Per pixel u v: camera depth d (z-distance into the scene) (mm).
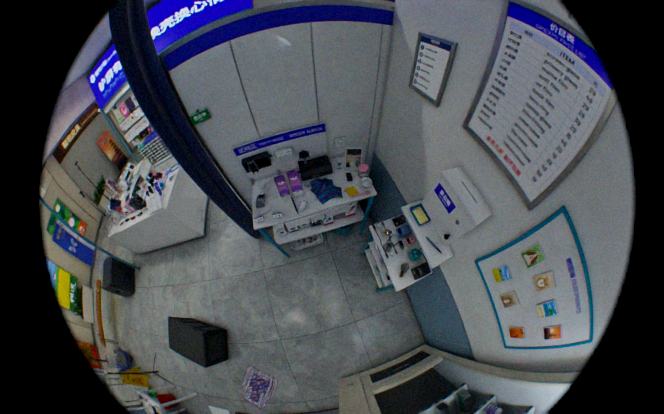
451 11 276
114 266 907
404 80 776
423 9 376
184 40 331
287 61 684
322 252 1819
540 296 237
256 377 984
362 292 1577
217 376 884
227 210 1265
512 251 406
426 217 919
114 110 852
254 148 1048
